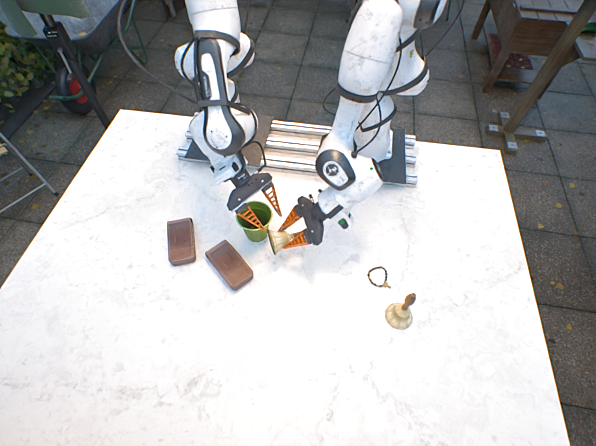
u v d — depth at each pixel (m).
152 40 3.369
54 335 1.004
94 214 1.241
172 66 3.129
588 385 1.675
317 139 1.459
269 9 3.719
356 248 1.169
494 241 1.186
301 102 2.854
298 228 1.212
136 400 0.911
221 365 0.961
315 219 0.979
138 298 1.067
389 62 0.739
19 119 2.719
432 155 1.410
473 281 1.103
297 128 1.437
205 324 1.024
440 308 1.054
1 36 2.651
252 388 0.929
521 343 0.997
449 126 2.700
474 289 1.088
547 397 0.919
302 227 1.214
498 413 0.898
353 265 1.133
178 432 0.872
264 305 1.057
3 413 0.893
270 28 3.501
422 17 0.730
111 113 2.769
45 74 2.919
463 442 0.862
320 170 0.872
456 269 1.127
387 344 0.994
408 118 2.750
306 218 1.002
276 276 1.110
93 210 1.251
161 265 1.130
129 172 1.353
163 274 1.113
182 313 1.042
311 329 1.017
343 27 3.518
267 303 1.060
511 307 1.056
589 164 2.484
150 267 1.126
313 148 1.373
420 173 1.356
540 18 2.403
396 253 1.159
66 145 2.567
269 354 0.977
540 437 0.869
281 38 3.397
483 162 1.390
